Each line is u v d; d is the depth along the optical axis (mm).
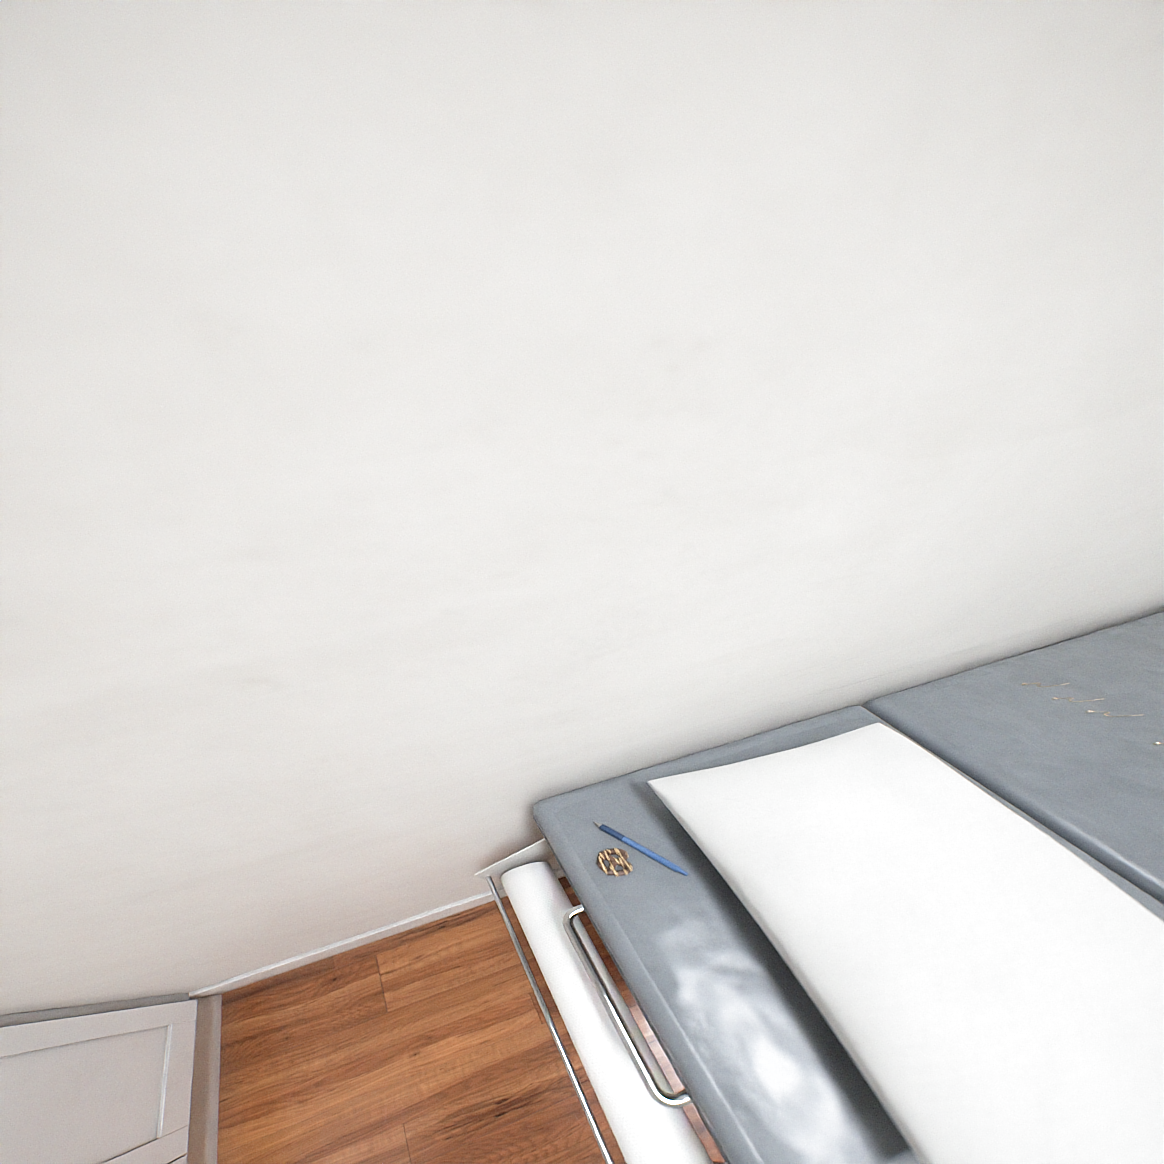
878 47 119
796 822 351
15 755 231
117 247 107
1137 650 639
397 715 311
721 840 371
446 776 422
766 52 114
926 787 366
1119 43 134
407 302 132
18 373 119
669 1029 352
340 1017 948
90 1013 716
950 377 218
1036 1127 229
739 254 148
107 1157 633
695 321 161
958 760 530
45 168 95
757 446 216
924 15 117
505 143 113
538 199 123
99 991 678
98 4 83
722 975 371
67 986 603
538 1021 926
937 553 361
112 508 152
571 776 536
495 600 247
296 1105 848
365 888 665
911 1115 254
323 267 121
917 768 383
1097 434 294
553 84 107
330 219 114
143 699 227
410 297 131
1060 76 136
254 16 89
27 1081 596
